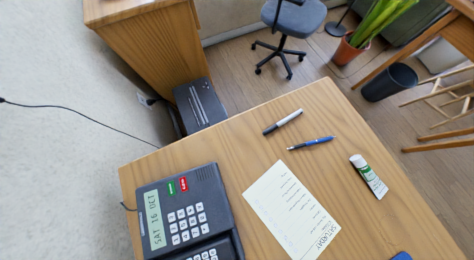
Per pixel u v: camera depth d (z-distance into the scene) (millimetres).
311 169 307
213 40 1395
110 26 443
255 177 301
